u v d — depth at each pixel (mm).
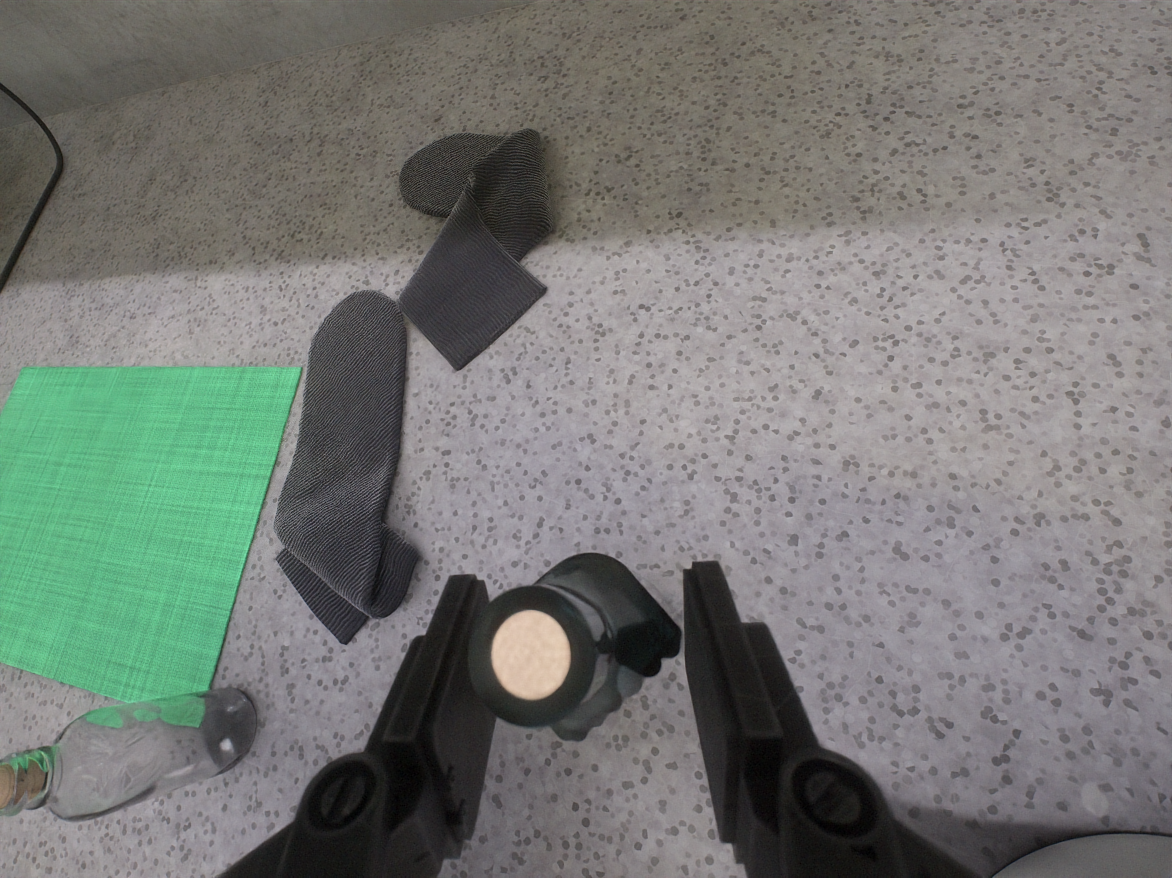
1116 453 184
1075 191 218
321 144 369
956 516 192
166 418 320
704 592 89
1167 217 204
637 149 289
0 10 437
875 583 192
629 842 187
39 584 305
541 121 317
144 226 398
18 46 471
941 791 168
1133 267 202
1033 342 204
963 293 217
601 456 237
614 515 227
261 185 373
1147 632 166
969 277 218
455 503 250
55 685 280
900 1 274
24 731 276
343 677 237
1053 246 213
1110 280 203
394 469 265
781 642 195
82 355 368
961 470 196
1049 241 214
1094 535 179
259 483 283
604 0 337
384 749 77
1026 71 241
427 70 364
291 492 264
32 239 441
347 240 329
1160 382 187
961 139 239
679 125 287
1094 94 229
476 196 296
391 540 241
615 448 237
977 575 185
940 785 169
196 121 428
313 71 403
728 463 221
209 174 396
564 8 346
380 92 370
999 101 240
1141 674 163
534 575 228
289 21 422
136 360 349
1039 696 169
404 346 285
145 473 310
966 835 163
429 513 252
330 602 246
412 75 367
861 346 222
